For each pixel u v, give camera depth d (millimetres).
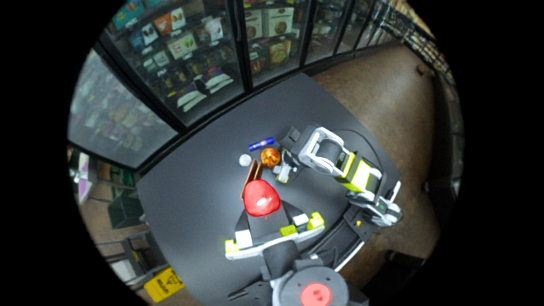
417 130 1557
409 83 2178
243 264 388
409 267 430
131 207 756
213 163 558
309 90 719
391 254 778
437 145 1258
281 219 465
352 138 595
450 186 574
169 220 448
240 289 334
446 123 1143
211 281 343
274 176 534
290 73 1461
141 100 593
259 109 665
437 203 839
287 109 663
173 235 421
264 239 164
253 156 569
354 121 635
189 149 585
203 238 428
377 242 961
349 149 572
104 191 1163
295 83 741
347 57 1970
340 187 505
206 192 508
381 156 551
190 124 1098
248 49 844
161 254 768
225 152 577
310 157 250
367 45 1868
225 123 636
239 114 655
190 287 314
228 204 490
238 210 481
